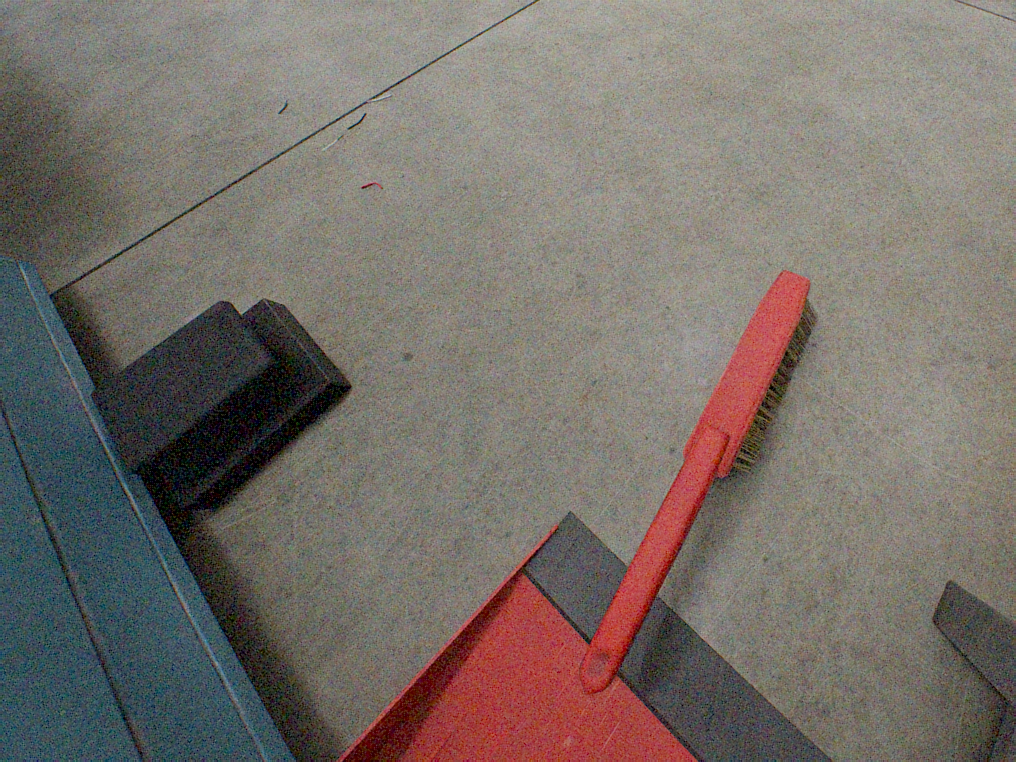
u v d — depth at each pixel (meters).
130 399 0.283
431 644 0.260
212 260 0.404
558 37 0.584
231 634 0.261
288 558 0.282
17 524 0.213
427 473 0.310
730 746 0.234
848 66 0.548
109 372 0.347
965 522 0.294
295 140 0.487
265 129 0.497
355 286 0.389
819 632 0.264
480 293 0.385
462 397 0.338
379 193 0.446
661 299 0.382
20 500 0.222
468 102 0.518
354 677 0.251
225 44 0.588
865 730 0.241
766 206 0.434
